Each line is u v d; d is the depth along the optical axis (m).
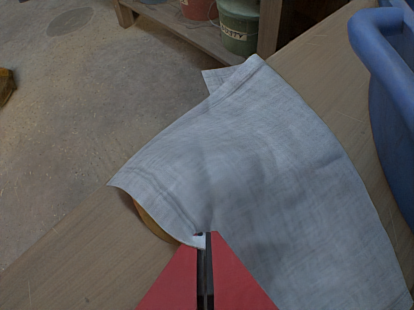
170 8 1.285
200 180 0.116
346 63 0.212
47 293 0.133
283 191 0.131
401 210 0.142
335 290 0.125
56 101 1.293
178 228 0.103
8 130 1.225
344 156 0.150
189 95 1.256
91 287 0.136
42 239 0.150
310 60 0.214
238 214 0.118
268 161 0.134
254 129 0.153
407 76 0.061
